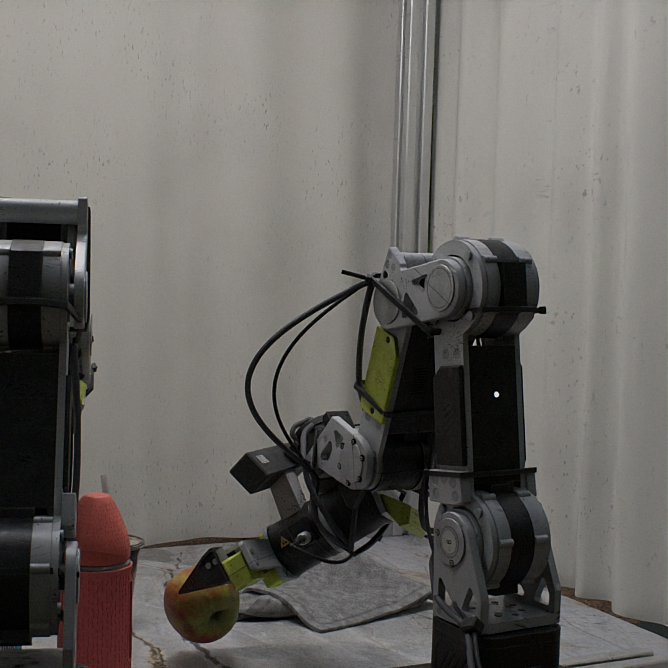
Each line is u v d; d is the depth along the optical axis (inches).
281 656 47.75
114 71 62.95
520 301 37.33
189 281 66.18
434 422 42.32
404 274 39.61
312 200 68.86
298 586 54.05
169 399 65.98
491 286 37.00
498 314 37.41
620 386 55.16
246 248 66.96
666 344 53.28
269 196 67.43
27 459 32.47
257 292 67.36
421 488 42.22
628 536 54.51
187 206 65.83
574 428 59.12
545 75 61.20
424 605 55.55
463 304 37.40
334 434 43.26
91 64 62.45
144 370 64.77
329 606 52.79
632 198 54.29
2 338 33.30
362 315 41.32
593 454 57.22
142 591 56.45
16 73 61.29
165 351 65.65
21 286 32.64
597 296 56.91
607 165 56.52
